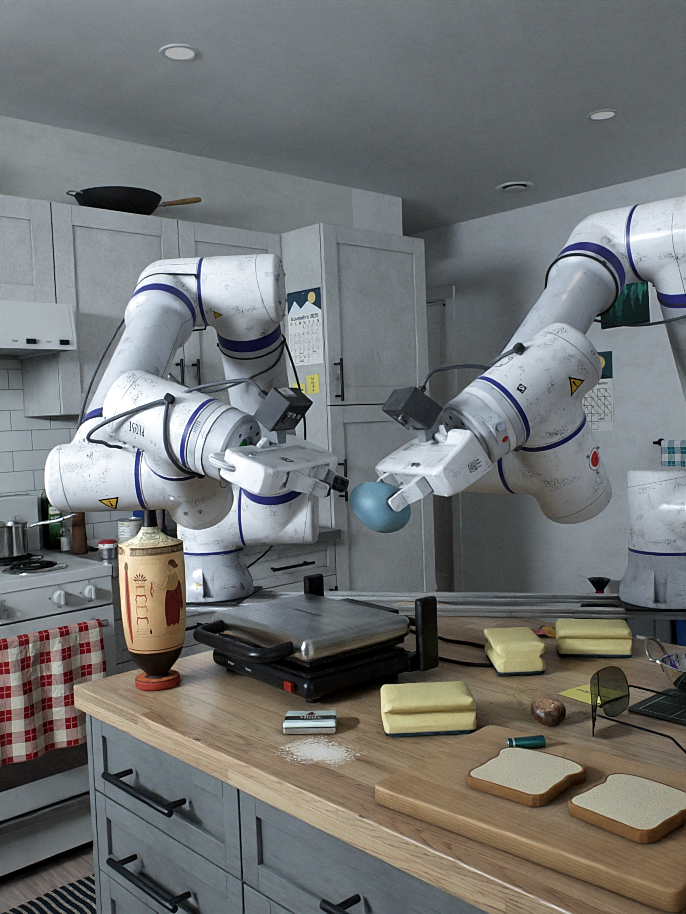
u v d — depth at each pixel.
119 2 2.309
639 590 1.812
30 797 2.570
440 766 1.048
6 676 2.450
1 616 2.508
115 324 3.076
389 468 1.083
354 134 3.478
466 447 0.966
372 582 3.602
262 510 1.982
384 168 3.979
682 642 3.926
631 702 1.310
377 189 4.349
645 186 4.323
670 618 1.793
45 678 2.541
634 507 1.835
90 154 3.349
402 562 3.725
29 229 2.860
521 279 4.900
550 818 0.905
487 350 5.107
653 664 1.495
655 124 3.498
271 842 1.148
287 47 2.632
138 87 2.902
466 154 3.810
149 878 1.403
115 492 1.205
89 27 2.448
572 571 4.776
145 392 1.115
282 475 1.011
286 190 4.014
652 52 2.776
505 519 5.090
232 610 1.552
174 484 1.178
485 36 2.608
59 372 2.939
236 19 2.434
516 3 2.403
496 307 5.040
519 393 1.040
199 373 3.258
